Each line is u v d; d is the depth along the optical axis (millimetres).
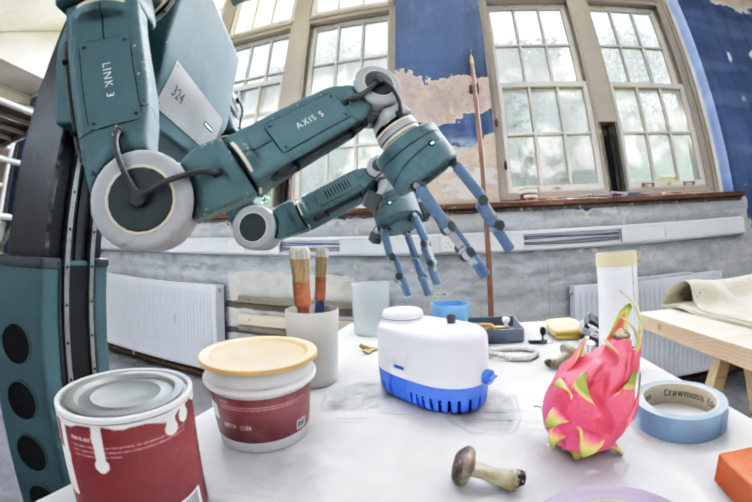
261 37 2464
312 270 1841
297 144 328
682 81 1892
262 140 312
